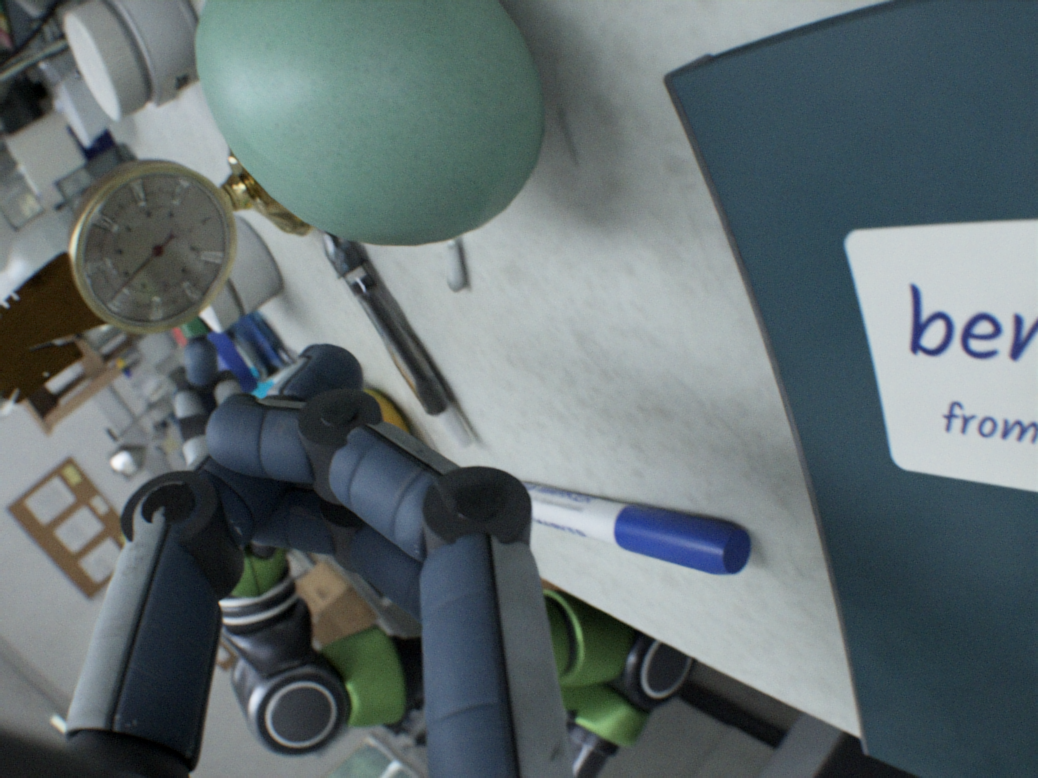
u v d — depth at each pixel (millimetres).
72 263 203
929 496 101
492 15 100
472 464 313
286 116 96
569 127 130
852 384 101
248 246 333
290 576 408
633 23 102
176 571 99
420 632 4828
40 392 1615
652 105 112
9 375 206
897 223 77
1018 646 101
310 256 297
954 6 54
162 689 84
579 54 115
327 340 364
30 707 3239
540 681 78
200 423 309
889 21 61
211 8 100
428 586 92
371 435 111
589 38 111
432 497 100
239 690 400
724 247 121
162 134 364
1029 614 95
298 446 114
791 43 72
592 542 266
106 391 3827
